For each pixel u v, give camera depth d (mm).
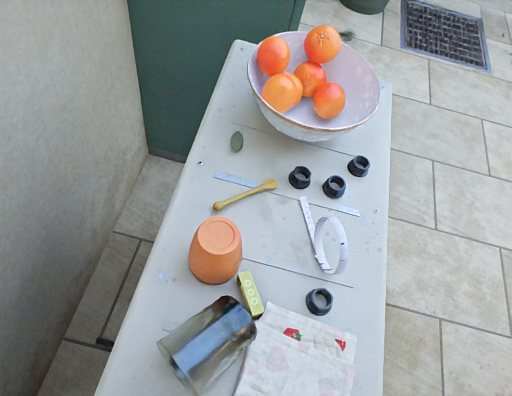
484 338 1477
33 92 760
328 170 661
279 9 986
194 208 583
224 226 479
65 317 1225
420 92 2155
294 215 605
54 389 1174
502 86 2303
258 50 621
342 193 634
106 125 1146
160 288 515
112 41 1040
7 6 632
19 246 855
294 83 606
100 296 1332
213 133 662
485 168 1936
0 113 682
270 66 617
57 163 923
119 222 1481
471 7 2714
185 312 504
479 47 2477
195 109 1362
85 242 1224
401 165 1857
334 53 650
